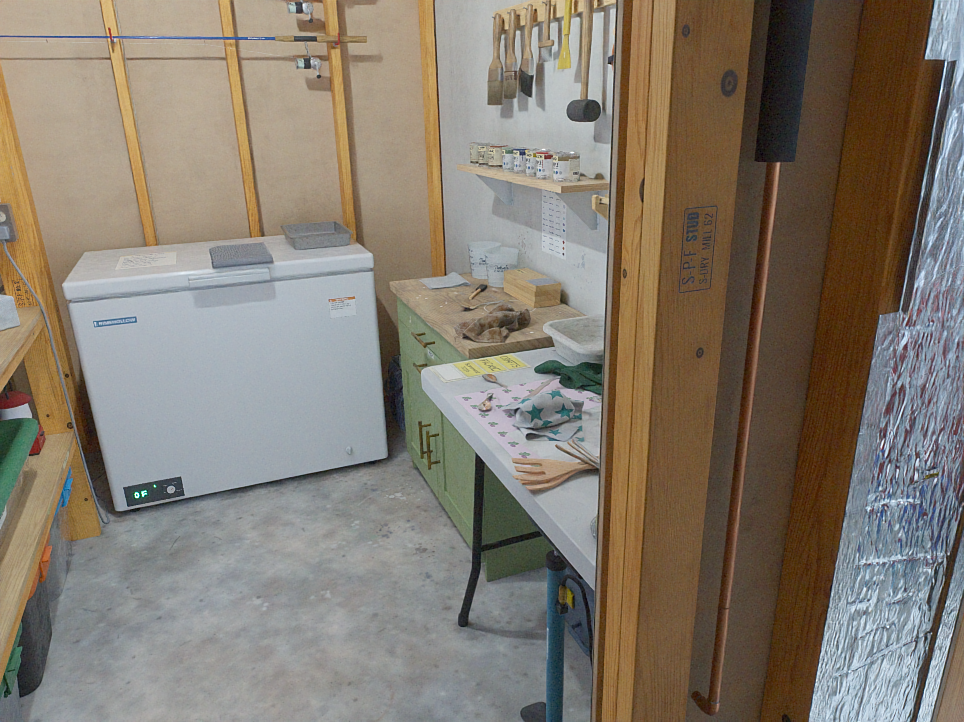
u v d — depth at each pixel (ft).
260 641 6.341
